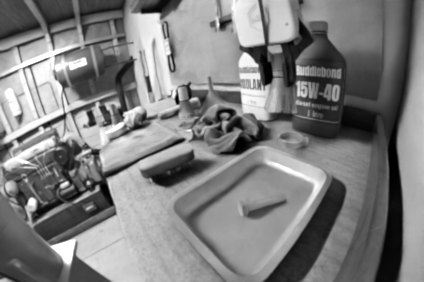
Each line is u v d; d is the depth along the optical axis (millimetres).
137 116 522
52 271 158
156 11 713
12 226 117
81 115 1425
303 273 107
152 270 128
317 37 235
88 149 1371
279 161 238
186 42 704
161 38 889
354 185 179
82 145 1374
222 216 178
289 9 147
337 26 253
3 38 557
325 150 266
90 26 1138
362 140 274
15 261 103
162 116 564
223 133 363
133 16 1088
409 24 134
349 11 212
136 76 1606
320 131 305
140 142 404
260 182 219
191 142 370
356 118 315
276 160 242
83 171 1200
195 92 823
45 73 1005
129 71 1631
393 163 202
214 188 214
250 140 323
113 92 1539
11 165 736
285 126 383
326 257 113
